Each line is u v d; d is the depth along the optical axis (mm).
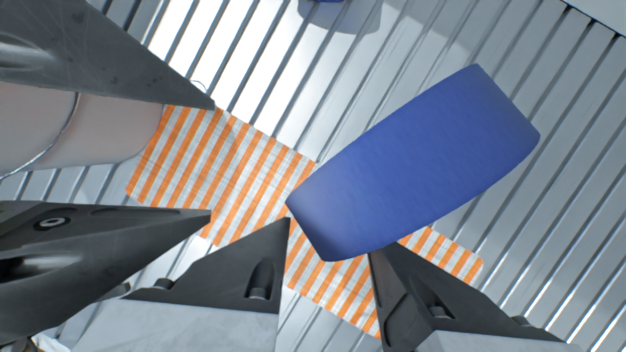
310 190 87
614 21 311
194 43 343
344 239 84
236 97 357
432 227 350
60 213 80
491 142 68
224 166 353
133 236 77
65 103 211
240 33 348
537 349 58
